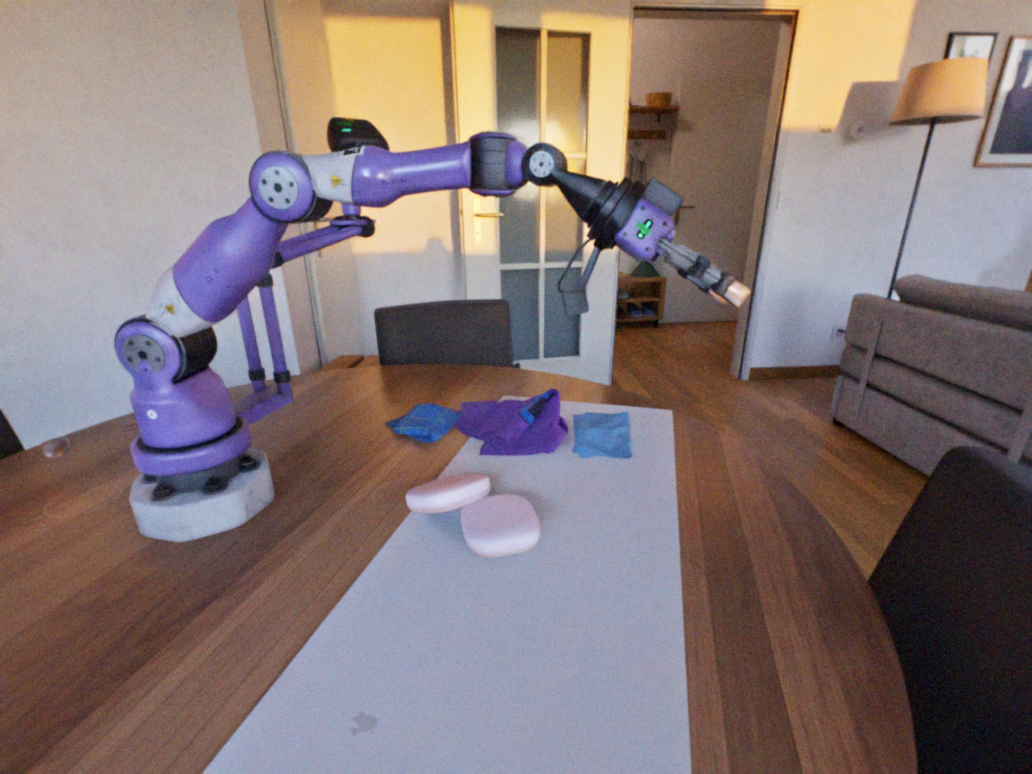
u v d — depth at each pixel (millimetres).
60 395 1937
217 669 414
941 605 516
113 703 387
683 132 4219
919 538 579
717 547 555
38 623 460
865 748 352
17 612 473
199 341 557
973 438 1891
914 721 506
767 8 2573
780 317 3182
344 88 2552
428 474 705
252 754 349
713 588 497
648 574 514
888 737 359
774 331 3212
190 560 540
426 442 798
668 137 4341
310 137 2124
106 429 850
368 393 1001
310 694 391
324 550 554
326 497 652
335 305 2401
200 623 459
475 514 564
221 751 351
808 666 414
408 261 2875
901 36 2676
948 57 2711
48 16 1528
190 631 451
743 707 381
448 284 2940
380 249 2840
